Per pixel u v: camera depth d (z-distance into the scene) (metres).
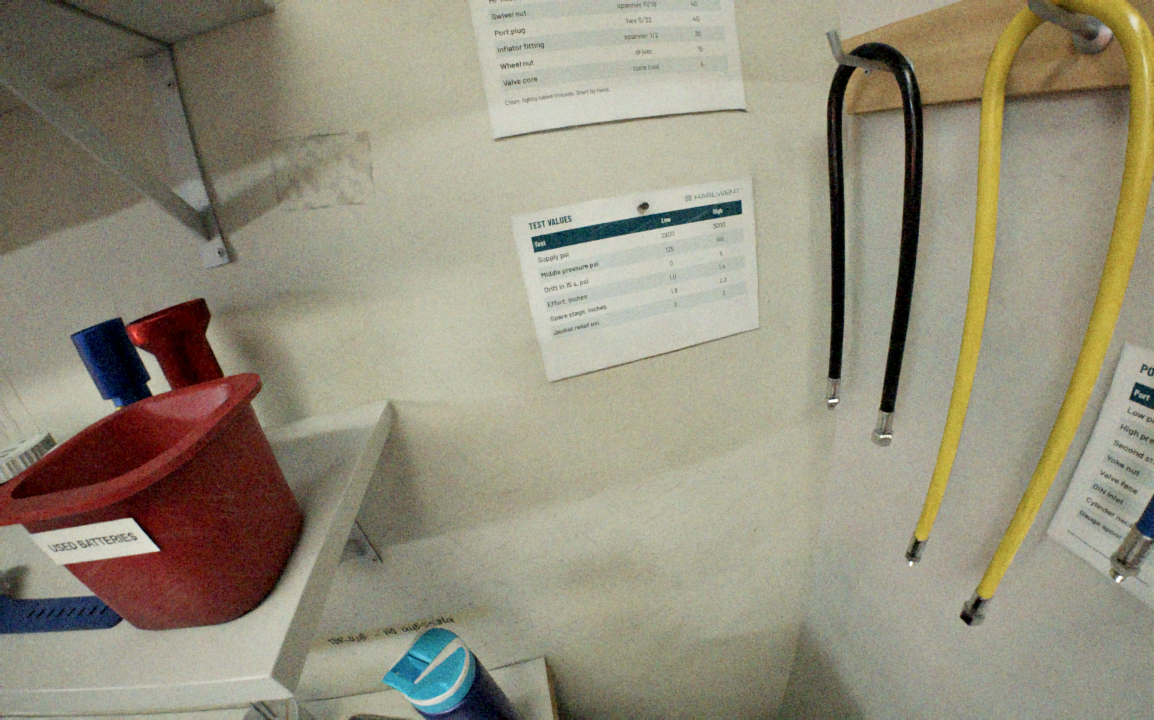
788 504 0.519
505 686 0.462
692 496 0.463
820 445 0.497
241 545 0.141
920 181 0.249
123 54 0.189
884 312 0.381
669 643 0.567
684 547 0.491
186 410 0.174
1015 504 0.263
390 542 0.381
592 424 0.395
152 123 0.218
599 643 0.522
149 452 0.168
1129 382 0.175
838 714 0.567
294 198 0.268
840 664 0.550
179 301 0.262
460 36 0.264
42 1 0.111
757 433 0.457
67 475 0.123
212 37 0.214
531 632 0.479
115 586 0.111
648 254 0.352
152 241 0.242
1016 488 0.261
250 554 0.144
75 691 0.094
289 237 0.275
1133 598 0.171
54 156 0.198
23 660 0.099
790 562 0.573
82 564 0.104
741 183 0.353
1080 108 0.174
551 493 0.410
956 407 0.251
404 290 0.312
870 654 0.471
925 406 0.349
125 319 0.251
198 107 0.226
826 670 0.595
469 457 0.373
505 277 0.330
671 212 0.345
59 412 0.249
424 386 0.341
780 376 0.439
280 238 0.273
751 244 0.374
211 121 0.232
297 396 0.313
